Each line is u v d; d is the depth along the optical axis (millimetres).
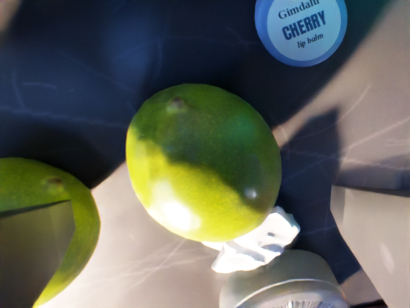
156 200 131
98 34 147
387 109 211
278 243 210
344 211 127
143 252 213
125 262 213
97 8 142
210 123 131
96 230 159
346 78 192
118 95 162
